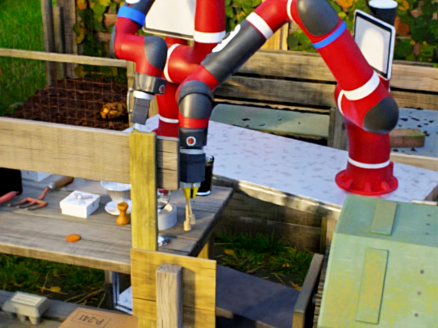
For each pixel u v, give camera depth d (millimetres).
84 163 2200
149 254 1831
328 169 2829
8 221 2495
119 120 4400
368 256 1880
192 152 2237
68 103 4561
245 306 3103
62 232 2434
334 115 3669
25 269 3800
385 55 2459
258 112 4520
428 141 3957
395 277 1855
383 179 2669
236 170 2811
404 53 4551
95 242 2380
